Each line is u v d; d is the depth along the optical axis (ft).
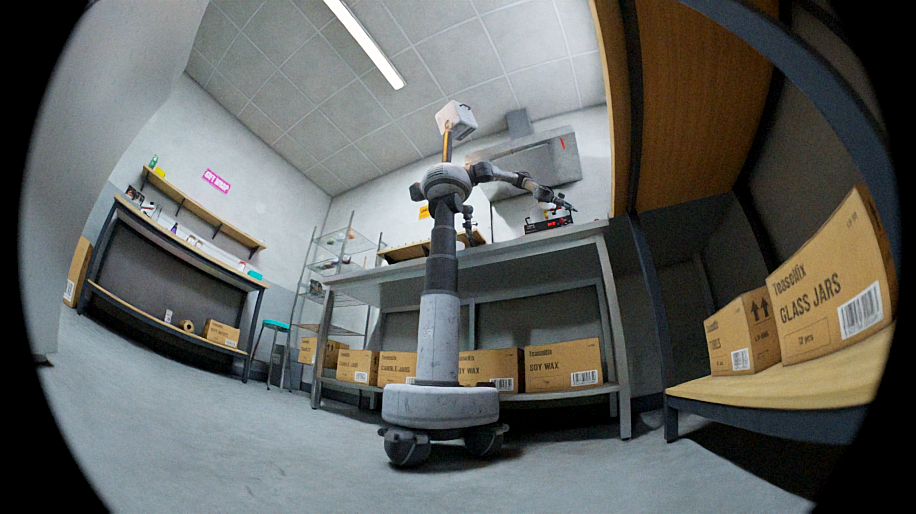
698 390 1.239
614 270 4.768
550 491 1.325
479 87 7.228
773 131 1.352
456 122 4.920
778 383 0.477
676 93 1.565
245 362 5.279
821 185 0.782
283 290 8.628
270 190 8.753
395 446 1.922
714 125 1.711
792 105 0.892
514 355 3.818
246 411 2.529
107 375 0.715
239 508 0.539
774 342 0.863
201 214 5.784
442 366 2.745
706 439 1.299
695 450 1.198
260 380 6.698
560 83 6.870
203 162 6.084
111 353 1.241
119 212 2.877
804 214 1.124
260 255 7.994
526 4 4.861
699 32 1.024
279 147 8.903
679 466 1.064
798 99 0.767
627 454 1.738
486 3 4.932
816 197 0.889
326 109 7.677
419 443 1.935
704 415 1.027
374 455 2.197
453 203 3.880
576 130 7.293
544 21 5.224
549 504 1.118
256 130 7.977
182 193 4.898
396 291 5.881
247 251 7.519
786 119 1.065
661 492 0.827
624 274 4.958
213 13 3.532
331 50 5.857
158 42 0.656
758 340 0.961
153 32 0.520
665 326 2.211
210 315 5.759
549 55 6.108
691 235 3.545
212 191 6.426
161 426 0.809
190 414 1.408
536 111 7.870
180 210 5.261
